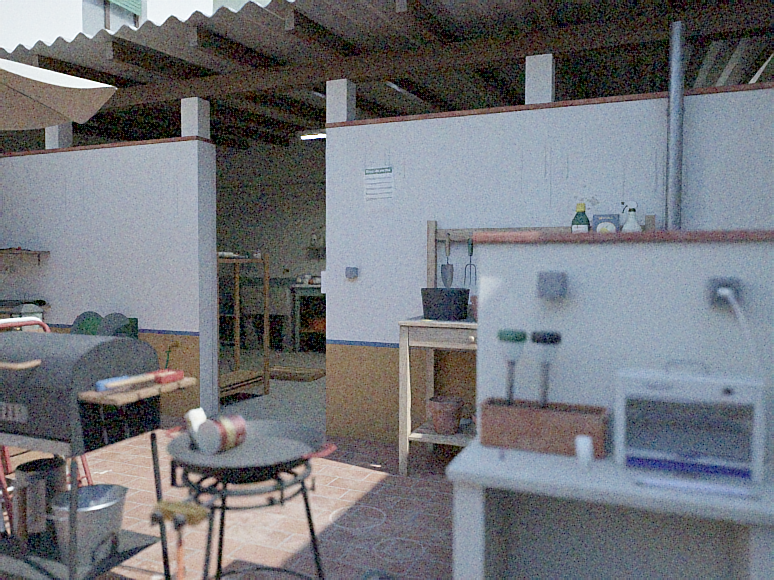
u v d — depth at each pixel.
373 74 3.924
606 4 3.571
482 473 1.364
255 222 8.597
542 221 3.547
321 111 6.550
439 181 3.773
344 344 4.061
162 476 3.334
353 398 4.051
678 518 1.509
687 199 3.258
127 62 3.991
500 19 3.699
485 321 1.674
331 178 4.053
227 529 2.676
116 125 6.423
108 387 1.745
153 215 4.633
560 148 3.495
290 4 3.453
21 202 5.165
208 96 4.440
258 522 2.749
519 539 1.660
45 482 2.062
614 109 3.379
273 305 7.855
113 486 2.116
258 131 7.668
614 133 3.383
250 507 1.526
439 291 3.367
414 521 2.765
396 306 3.911
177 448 1.671
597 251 1.557
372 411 4.002
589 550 1.592
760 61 4.514
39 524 2.032
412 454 3.729
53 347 1.893
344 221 4.029
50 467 2.197
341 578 2.265
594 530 1.585
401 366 3.327
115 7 7.816
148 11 7.815
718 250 1.454
